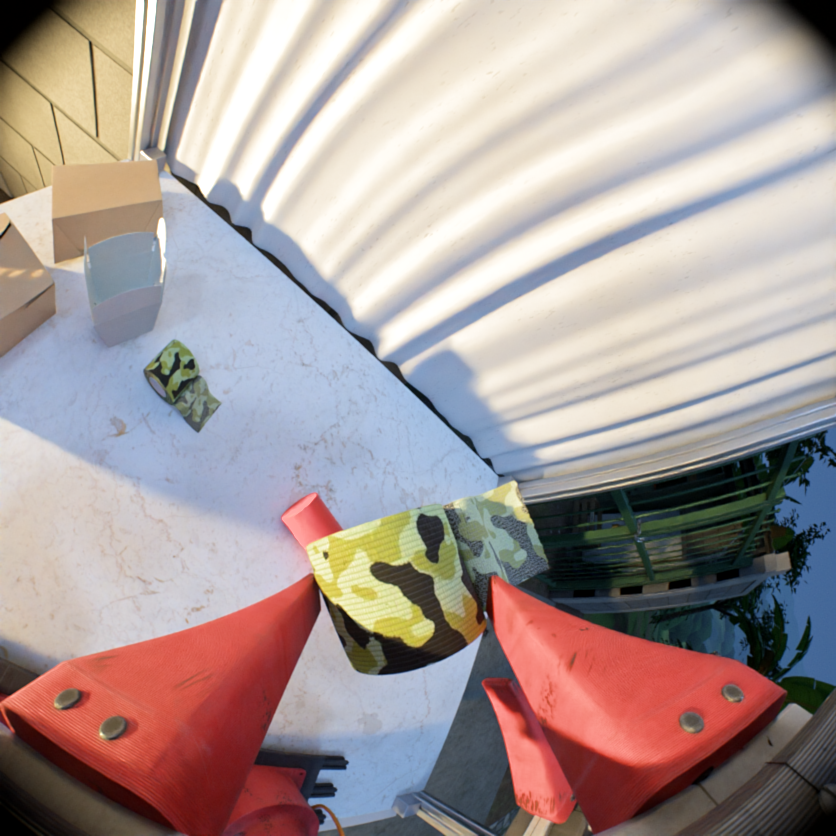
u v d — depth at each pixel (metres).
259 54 0.138
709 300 0.251
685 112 0.103
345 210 0.335
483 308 0.416
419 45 0.132
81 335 0.189
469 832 0.183
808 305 0.152
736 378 0.298
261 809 0.107
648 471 0.473
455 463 0.611
